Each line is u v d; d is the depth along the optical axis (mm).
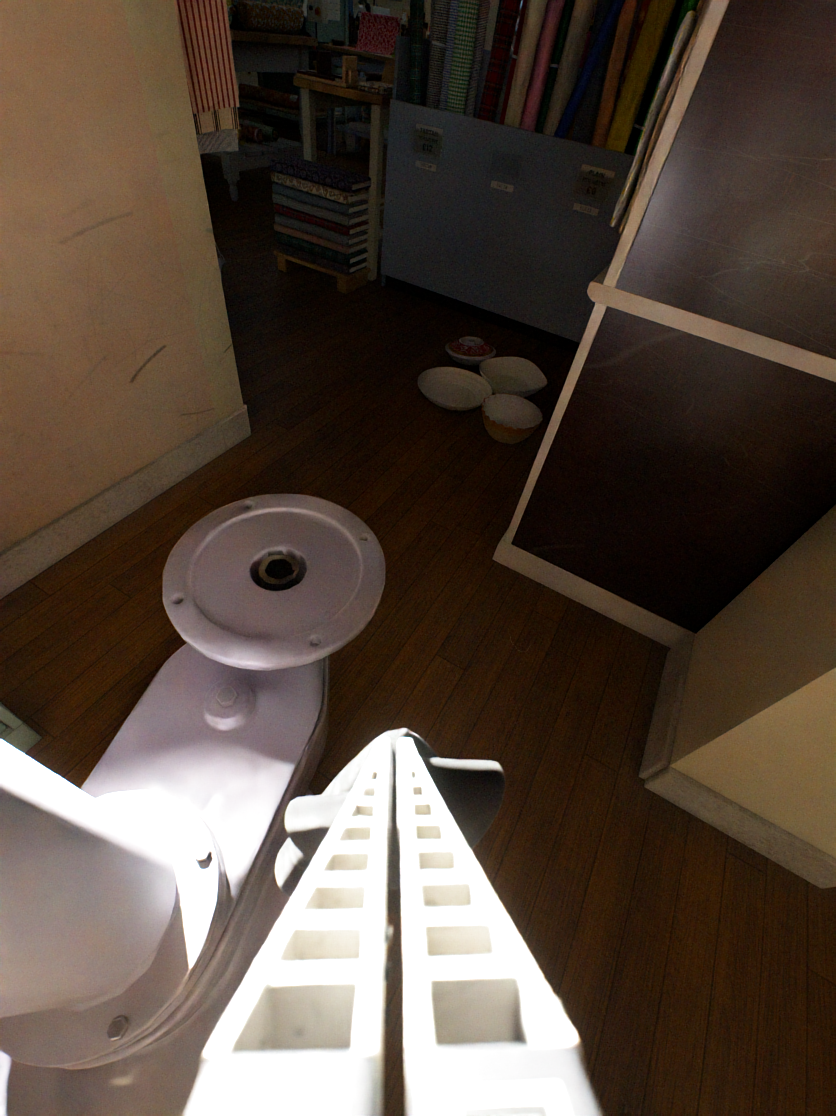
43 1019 388
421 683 1143
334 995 65
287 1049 65
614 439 1011
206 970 457
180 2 1023
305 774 621
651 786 1025
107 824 338
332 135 4824
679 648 1209
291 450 1660
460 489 1629
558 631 1290
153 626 1158
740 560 1037
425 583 1344
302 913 78
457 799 187
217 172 3942
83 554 1272
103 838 322
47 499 1161
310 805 206
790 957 868
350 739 1037
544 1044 55
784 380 796
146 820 490
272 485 1533
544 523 1250
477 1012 66
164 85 972
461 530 1500
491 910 79
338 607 624
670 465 985
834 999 833
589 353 928
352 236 2419
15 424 1023
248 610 605
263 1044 64
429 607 1292
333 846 99
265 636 584
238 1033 57
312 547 686
